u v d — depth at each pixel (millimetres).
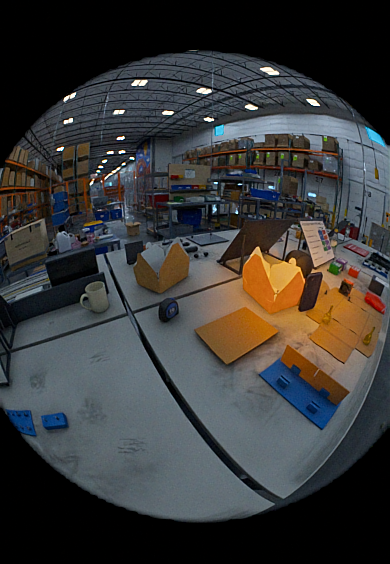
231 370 473
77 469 169
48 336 516
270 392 407
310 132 8503
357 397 331
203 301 749
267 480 203
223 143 14151
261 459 255
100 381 412
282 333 592
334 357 478
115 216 5881
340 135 6667
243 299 766
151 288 806
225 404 385
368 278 997
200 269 998
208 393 413
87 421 303
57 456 171
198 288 833
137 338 564
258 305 731
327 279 947
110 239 2365
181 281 884
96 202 5325
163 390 414
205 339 548
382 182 5741
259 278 693
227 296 783
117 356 494
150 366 476
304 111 7715
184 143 21091
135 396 391
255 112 11158
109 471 203
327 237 1244
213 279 907
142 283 826
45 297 602
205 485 208
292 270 732
